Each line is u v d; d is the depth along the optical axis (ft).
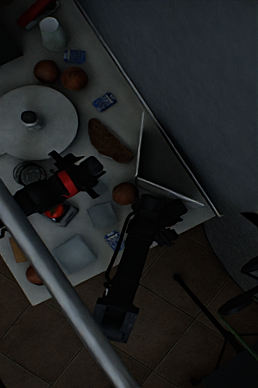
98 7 3.844
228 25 1.783
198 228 6.907
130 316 3.107
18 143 4.537
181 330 6.808
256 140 2.267
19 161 4.658
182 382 6.759
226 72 2.093
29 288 4.575
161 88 3.497
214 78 2.287
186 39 2.322
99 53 4.731
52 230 4.613
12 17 4.755
